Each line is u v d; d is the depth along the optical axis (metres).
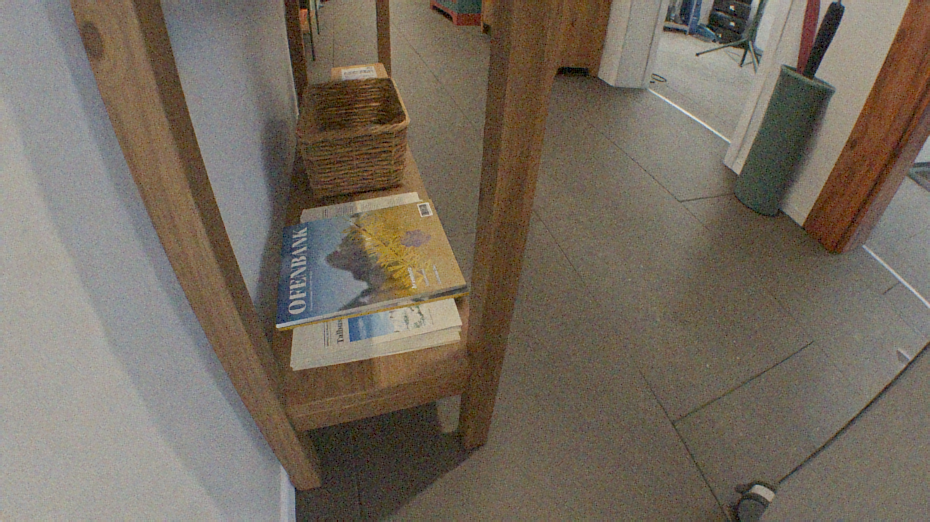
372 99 0.919
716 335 0.779
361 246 0.597
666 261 0.962
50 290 0.148
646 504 0.529
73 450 0.147
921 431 0.185
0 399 0.108
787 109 0.988
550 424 0.634
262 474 0.437
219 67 0.452
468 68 2.185
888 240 1.143
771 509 0.400
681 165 1.409
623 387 0.686
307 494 0.534
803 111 0.948
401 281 0.543
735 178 1.380
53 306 0.149
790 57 1.079
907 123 0.744
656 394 0.674
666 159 1.436
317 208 0.691
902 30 0.686
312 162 0.678
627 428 0.625
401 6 4.251
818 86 0.885
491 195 0.327
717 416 0.634
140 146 0.206
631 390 0.681
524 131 0.289
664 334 0.781
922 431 0.184
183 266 0.266
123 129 0.196
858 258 1.032
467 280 0.883
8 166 0.123
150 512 0.201
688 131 1.715
